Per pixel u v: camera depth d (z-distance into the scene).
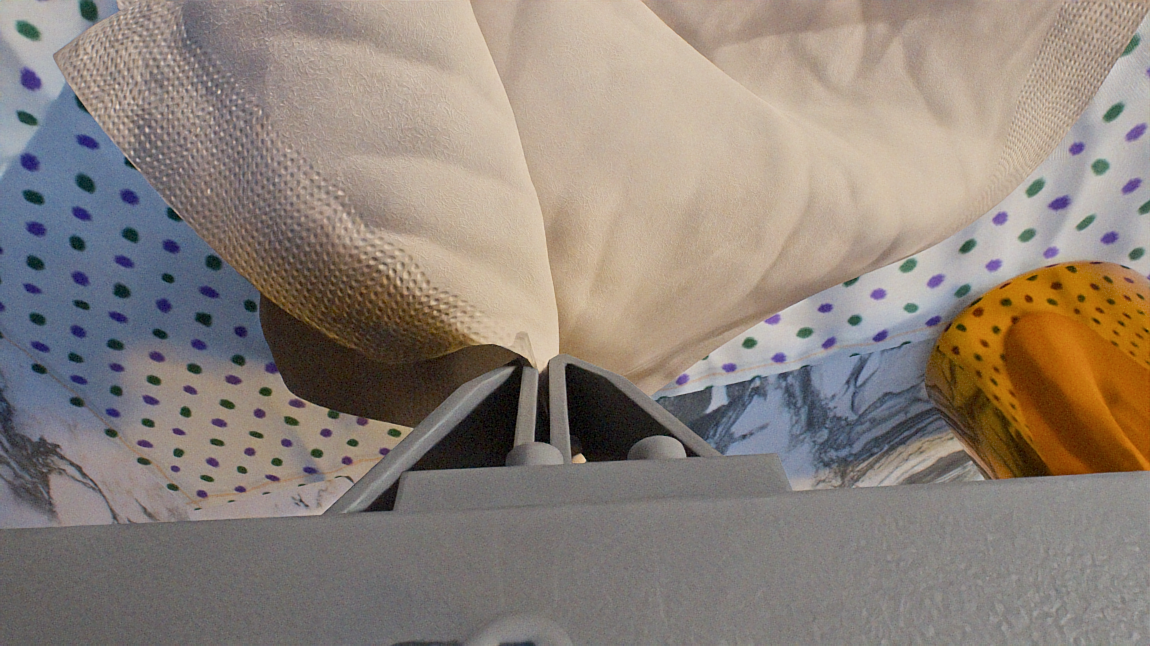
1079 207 0.193
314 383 0.143
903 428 0.256
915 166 0.158
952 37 0.161
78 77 0.108
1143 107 0.174
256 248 0.099
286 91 0.093
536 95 0.109
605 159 0.112
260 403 0.244
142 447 0.260
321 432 0.255
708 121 0.119
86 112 0.174
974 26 0.159
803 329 0.222
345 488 0.278
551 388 0.082
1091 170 0.185
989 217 0.195
